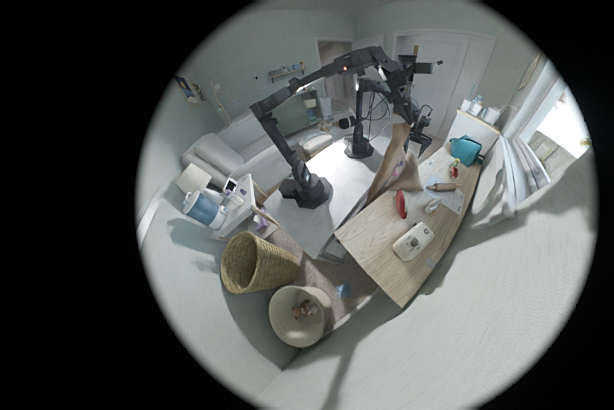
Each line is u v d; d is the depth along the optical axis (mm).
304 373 171
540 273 51
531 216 111
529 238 97
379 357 151
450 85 1251
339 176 626
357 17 935
